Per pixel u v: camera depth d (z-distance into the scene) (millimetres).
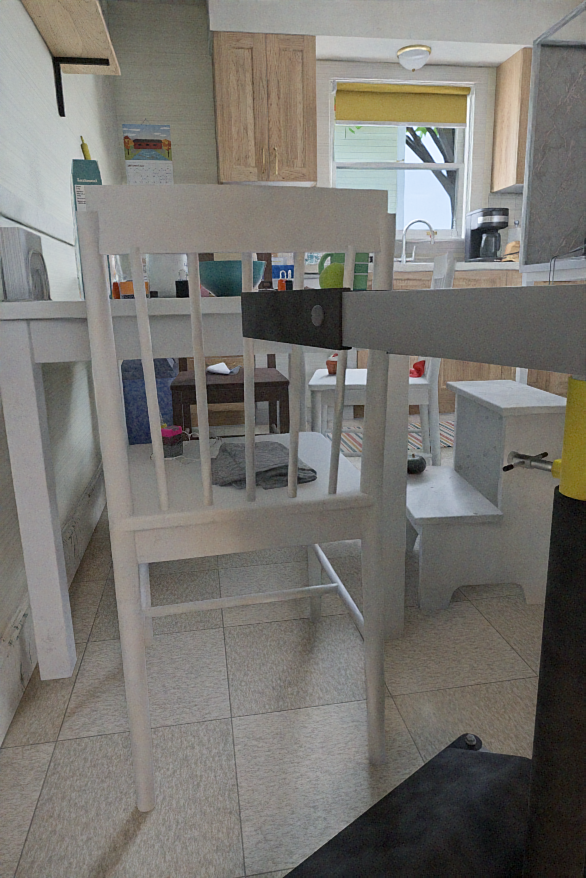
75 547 1666
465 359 256
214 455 1115
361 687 1140
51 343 1060
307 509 858
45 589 1140
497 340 238
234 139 3299
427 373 2074
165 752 988
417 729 1027
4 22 1343
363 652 1251
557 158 2333
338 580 1133
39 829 849
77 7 1531
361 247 752
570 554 469
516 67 3543
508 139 3678
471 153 3857
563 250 2422
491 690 1123
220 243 702
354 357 3417
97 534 1918
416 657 1230
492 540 1381
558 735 505
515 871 640
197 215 692
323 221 729
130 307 1030
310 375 3398
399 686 1140
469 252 3849
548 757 516
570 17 1999
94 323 712
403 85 3661
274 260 3301
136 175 3559
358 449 2875
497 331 237
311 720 1054
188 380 2149
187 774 941
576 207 2389
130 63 3427
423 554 1379
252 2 3157
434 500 1437
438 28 3340
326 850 703
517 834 671
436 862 627
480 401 1411
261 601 1083
